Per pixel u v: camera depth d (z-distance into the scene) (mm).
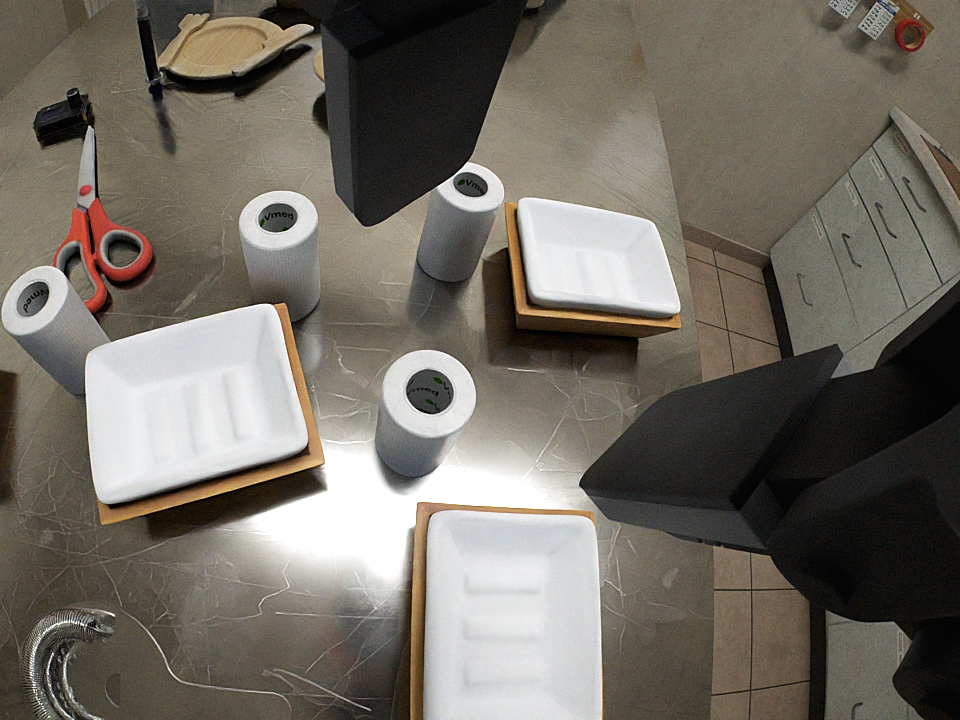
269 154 362
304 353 298
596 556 240
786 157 1452
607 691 254
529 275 311
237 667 210
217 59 396
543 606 248
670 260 429
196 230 314
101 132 328
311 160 370
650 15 1123
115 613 198
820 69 1142
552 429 322
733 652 1178
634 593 287
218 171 342
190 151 343
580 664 220
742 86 1262
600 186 448
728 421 52
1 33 773
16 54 883
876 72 1088
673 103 1363
